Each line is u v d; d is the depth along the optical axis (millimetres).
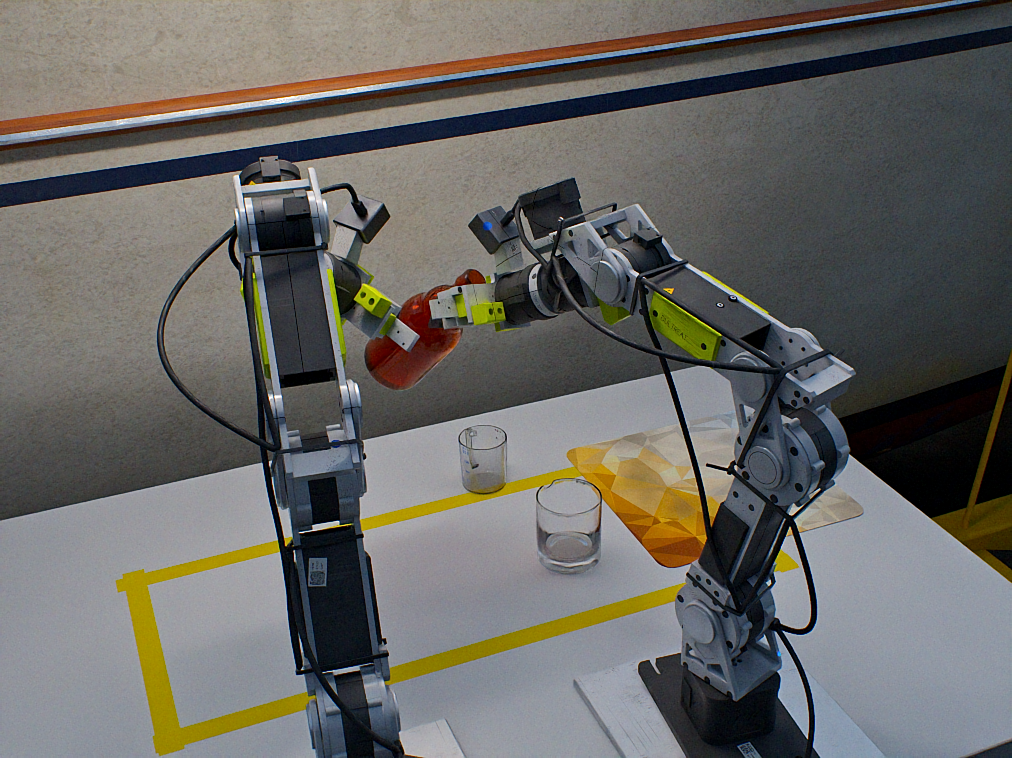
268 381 1949
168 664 1436
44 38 1575
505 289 1301
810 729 1207
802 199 2257
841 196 2299
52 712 1370
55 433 1841
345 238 1264
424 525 1675
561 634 1467
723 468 1139
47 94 1605
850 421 2811
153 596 1550
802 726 1310
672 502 1707
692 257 2206
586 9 1883
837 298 2446
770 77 2095
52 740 1332
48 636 1486
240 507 1724
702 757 1261
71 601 1545
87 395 1829
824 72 2144
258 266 1086
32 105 1604
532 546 1626
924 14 2158
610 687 1370
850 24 2092
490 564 1593
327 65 1744
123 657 1449
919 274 2525
